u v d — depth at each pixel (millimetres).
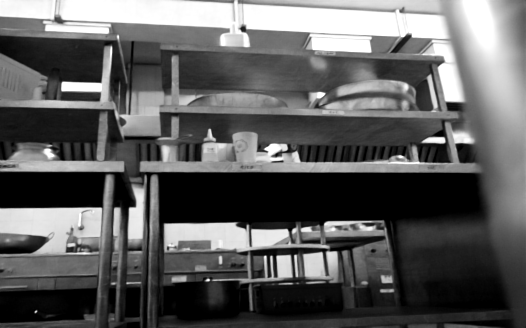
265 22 4450
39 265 3992
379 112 2161
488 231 2034
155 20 4278
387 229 2899
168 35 4456
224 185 2003
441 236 2387
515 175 76
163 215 2644
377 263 4509
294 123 2202
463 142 4956
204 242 4430
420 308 2264
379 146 5268
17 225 4877
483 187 88
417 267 2617
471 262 2147
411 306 2635
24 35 1972
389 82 2147
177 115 2035
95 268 4049
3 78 1958
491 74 82
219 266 4201
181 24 4304
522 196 74
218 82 2463
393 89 2141
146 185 1662
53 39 2006
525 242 73
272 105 2204
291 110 2098
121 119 2154
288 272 5112
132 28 4320
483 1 85
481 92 83
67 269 4013
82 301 4705
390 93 2157
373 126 2282
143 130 4478
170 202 2304
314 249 3119
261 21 4447
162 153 1795
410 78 2503
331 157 5253
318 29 4511
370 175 1931
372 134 2396
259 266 4261
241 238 5171
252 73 2379
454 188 2239
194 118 2094
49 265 4004
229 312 2326
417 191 2274
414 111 2192
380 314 1789
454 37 93
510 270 77
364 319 1597
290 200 2369
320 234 3282
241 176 1867
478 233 2100
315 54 2226
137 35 4436
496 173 80
